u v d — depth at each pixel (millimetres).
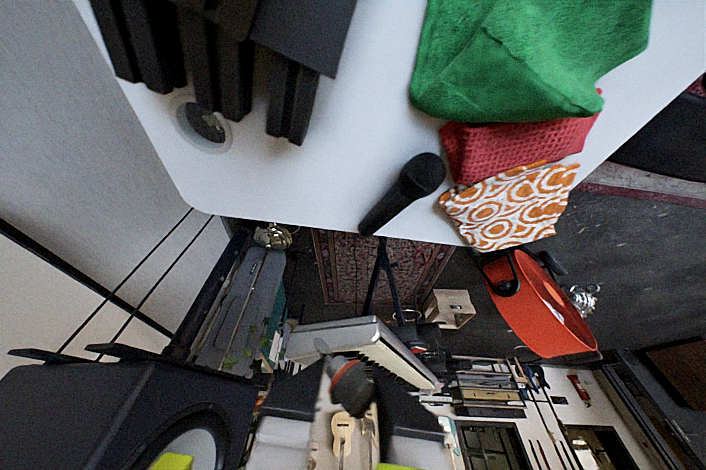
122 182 757
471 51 175
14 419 231
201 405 269
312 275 2049
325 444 3134
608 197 1282
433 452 92
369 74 213
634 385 4979
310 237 1631
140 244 860
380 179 303
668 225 1439
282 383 115
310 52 167
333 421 3184
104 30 165
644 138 286
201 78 186
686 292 2099
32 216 541
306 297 2410
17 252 478
